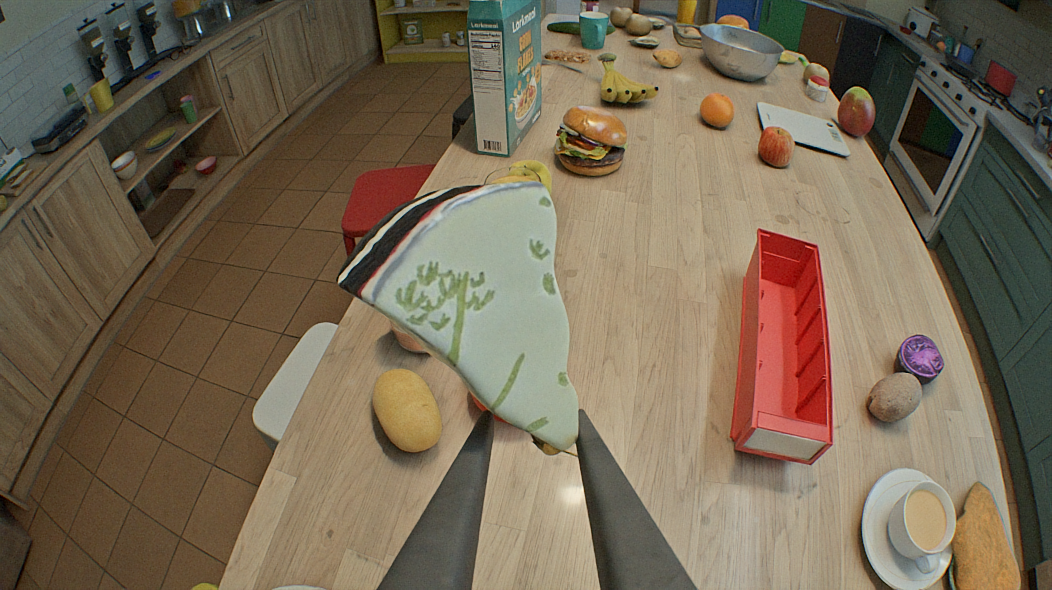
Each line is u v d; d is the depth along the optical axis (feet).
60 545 3.400
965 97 5.056
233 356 5.495
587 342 1.899
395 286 0.392
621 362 1.832
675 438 1.611
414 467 1.560
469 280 0.426
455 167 2.734
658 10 15.724
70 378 4.745
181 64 5.627
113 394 4.999
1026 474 3.485
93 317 5.029
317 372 1.815
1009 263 4.367
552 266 0.471
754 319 1.717
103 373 5.226
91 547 3.509
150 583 3.413
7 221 3.232
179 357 5.466
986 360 4.899
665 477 1.516
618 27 4.623
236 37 6.767
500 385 0.464
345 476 1.528
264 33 7.459
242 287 6.319
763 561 1.283
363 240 0.502
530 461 1.576
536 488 1.510
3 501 3.529
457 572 0.291
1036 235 3.758
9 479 3.305
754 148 2.914
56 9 3.903
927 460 1.425
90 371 5.156
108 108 4.725
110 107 4.761
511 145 2.739
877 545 1.226
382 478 1.529
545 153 2.812
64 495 3.869
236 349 5.570
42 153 4.190
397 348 1.893
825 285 2.079
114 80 5.741
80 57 4.794
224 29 6.655
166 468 4.375
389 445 1.613
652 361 1.831
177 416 4.859
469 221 0.415
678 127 3.059
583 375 1.799
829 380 1.435
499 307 0.448
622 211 2.434
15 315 3.597
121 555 3.546
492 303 0.443
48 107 4.483
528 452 1.598
